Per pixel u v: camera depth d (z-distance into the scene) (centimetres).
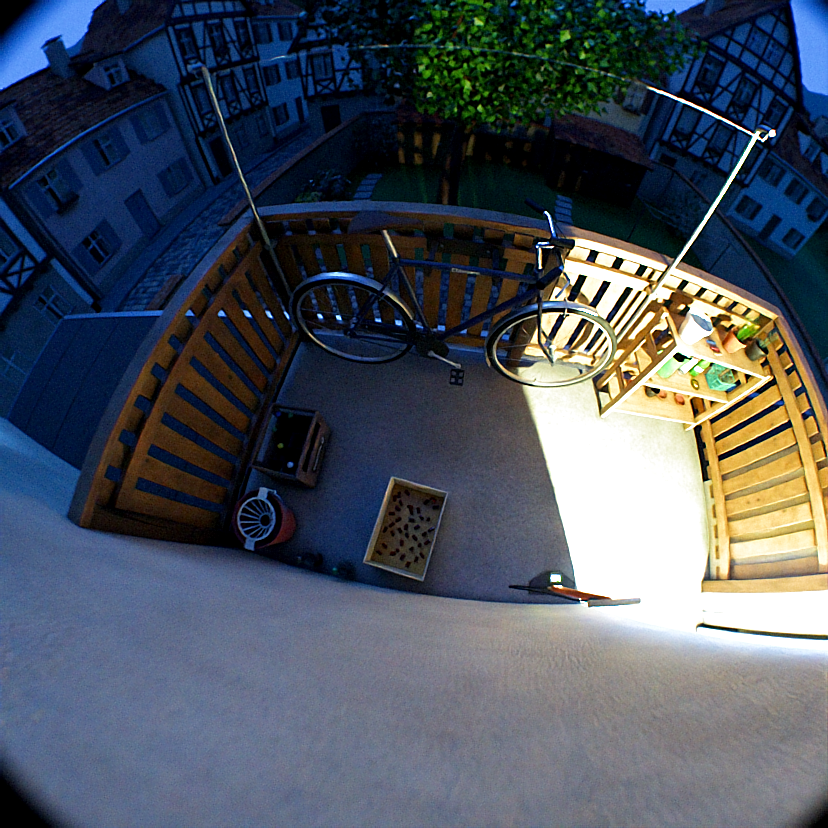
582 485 158.5
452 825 10.2
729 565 113.6
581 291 134.9
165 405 86.7
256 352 147.3
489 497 155.7
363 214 93.5
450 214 106.2
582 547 142.7
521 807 11.9
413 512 150.3
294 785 12.0
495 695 35.5
